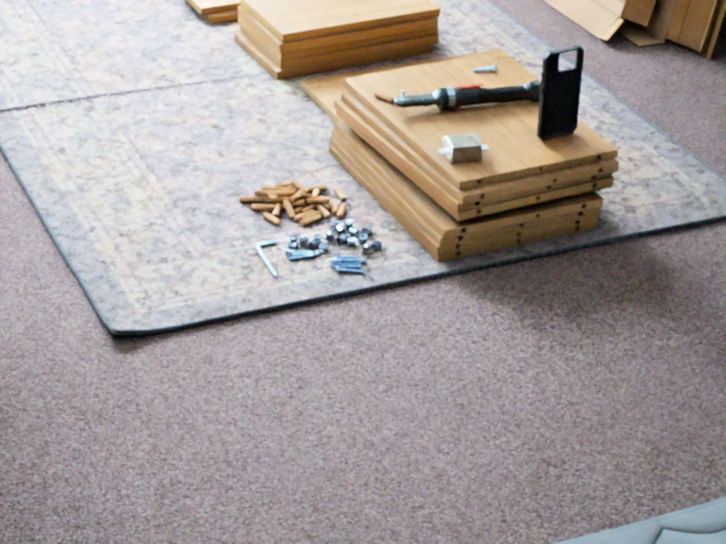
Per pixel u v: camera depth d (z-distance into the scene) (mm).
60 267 2870
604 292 2838
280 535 2292
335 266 2866
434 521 2324
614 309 2793
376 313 2768
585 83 3518
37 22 3729
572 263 2916
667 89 3520
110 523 2306
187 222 2994
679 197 3109
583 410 2551
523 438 2488
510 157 2923
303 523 2314
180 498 2355
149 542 2275
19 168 3151
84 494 2358
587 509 2353
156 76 3505
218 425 2500
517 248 2941
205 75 3515
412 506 2350
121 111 3363
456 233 2875
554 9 3872
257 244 2922
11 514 2319
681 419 2537
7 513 2320
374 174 3068
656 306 2804
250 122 3333
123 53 3599
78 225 2976
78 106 3378
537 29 3773
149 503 2344
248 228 2980
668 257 2939
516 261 2913
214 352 2662
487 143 2967
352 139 3141
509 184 2873
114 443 2458
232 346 2677
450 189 2865
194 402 2548
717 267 2914
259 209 3030
